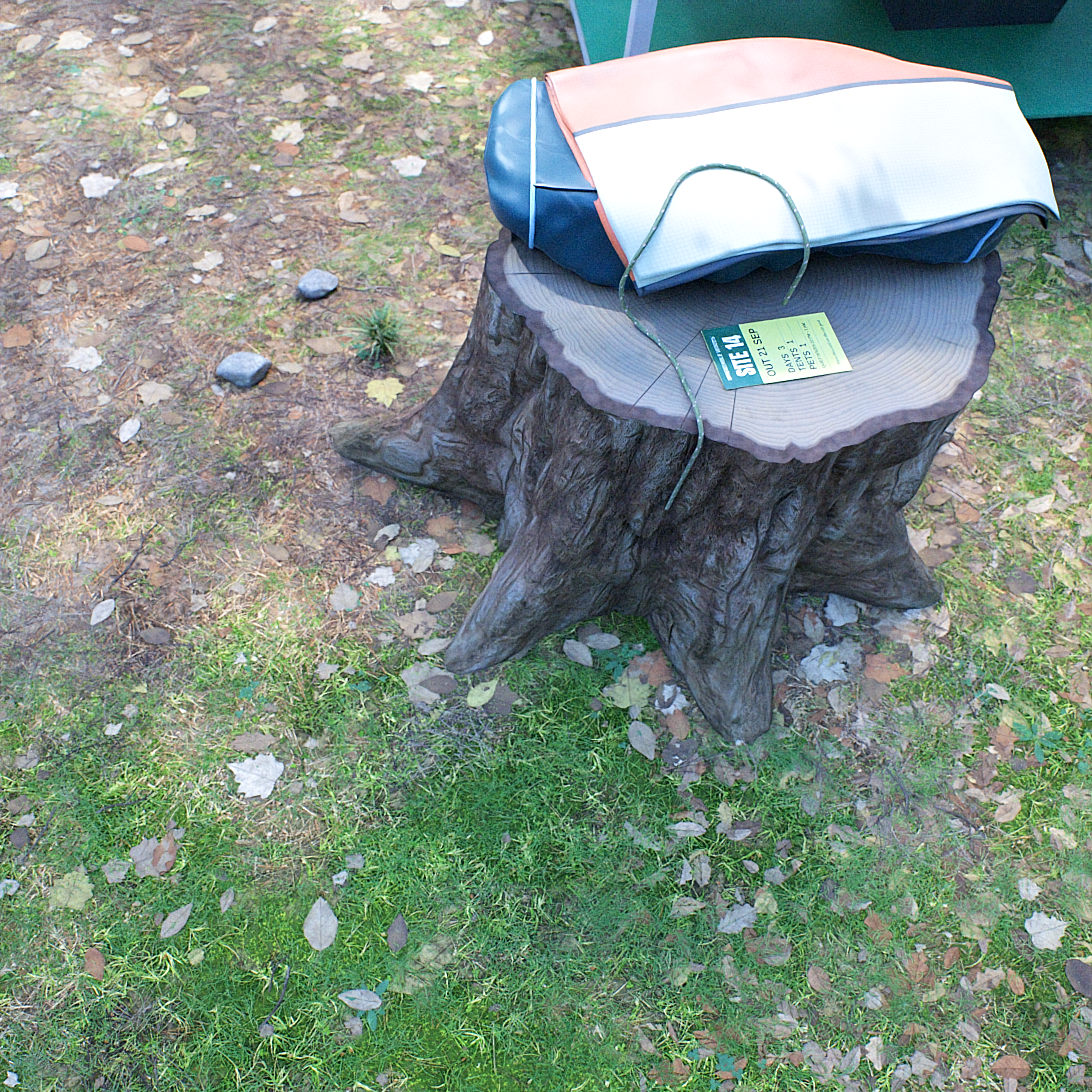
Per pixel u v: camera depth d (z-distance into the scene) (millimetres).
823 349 974
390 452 1594
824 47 988
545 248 961
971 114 960
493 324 1046
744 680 1428
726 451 937
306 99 2116
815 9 1983
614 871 1413
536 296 993
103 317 1828
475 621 1494
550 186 902
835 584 1570
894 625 1603
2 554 1600
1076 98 1890
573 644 1567
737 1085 1295
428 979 1337
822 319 991
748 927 1382
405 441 1529
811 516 1082
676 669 1551
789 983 1354
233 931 1355
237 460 1698
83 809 1423
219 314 1842
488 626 1465
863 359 974
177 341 1810
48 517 1635
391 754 1476
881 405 949
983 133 951
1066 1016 1348
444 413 1366
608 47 1905
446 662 1541
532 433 1170
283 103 2110
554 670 1548
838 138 919
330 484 1684
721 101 937
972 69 1917
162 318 1833
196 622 1561
